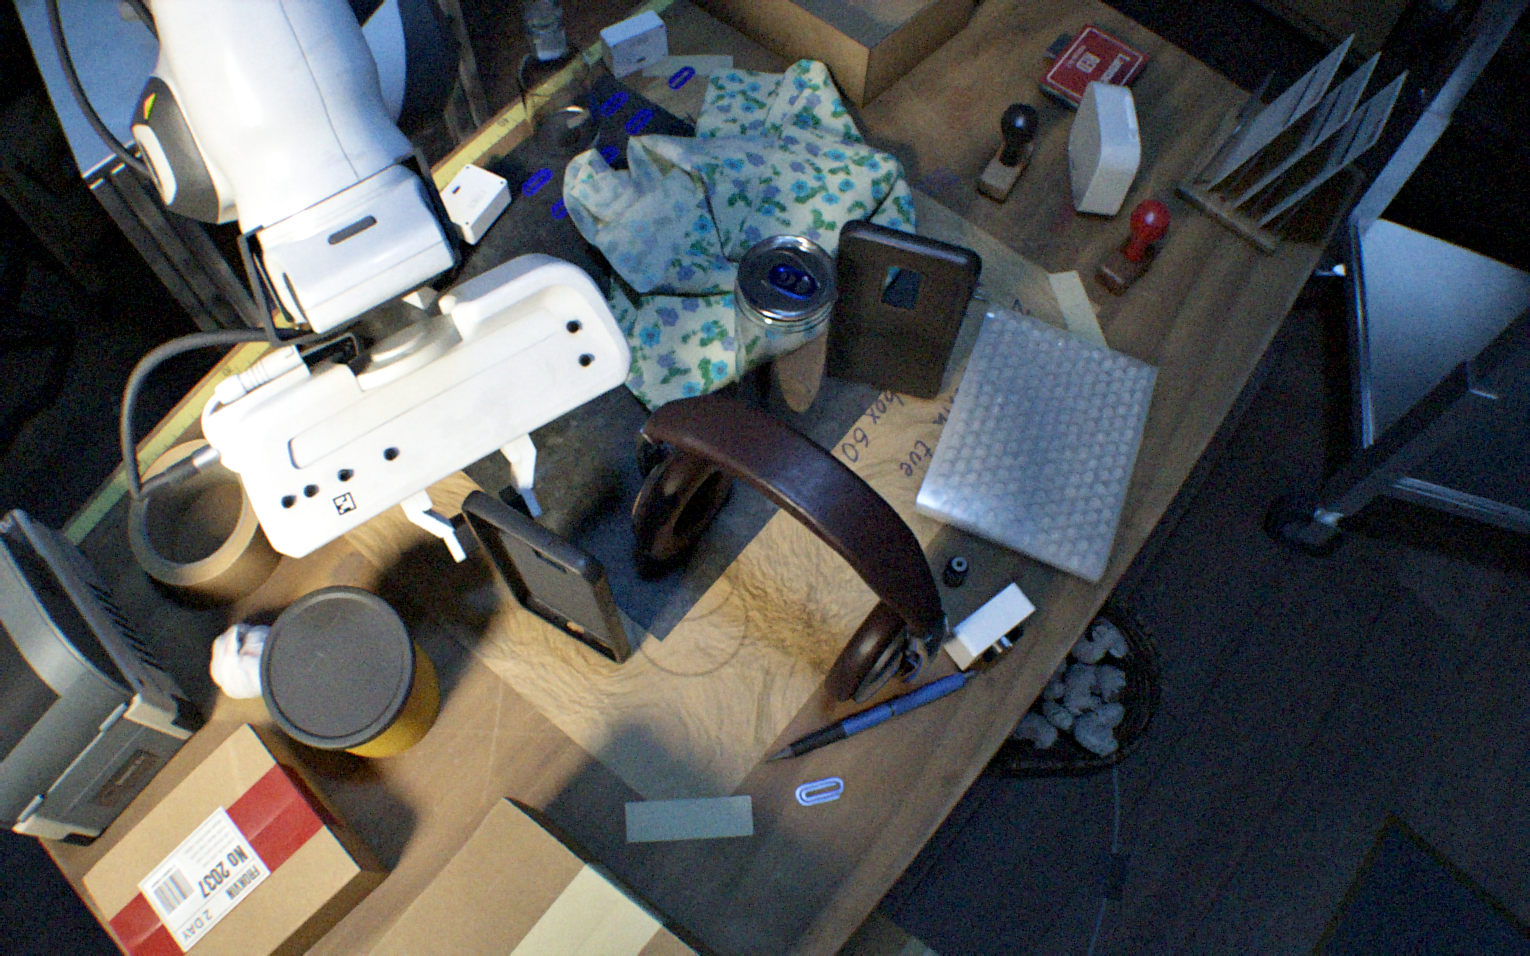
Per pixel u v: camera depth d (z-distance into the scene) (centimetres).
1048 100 82.2
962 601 65.8
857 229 56.1
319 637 56.5
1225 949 133.6
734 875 59.5
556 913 48.9
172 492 66.0
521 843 50.3
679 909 58.7
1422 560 156.1
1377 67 201.5
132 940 51.8
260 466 45.6
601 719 63.1
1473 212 185.7
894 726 62.8
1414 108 126.8
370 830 60.3
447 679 64.1
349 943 57.6
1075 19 86.3
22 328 161.0
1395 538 157.7
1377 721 145.8
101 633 56.0
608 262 75.5
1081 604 65.7
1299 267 76.0
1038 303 74.3
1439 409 112.6
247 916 52.7
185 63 38.2
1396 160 133.7
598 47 84.5
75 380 171.2
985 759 62.0
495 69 197.1
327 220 41.4
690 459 58.3
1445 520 158.8
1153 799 142.7
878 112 81.4
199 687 63.6
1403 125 130.2
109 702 52.4
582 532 67.5
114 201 82.9
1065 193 78.3
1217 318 74.0
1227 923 135.1
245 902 53.0
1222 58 199.8
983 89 82.6
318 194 40.9
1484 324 141.5
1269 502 160.4
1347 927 133.6
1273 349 171.6
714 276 70.4
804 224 71.7
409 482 49.0
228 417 45.6
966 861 140.1
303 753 62.1
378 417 47.7
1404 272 144.9
